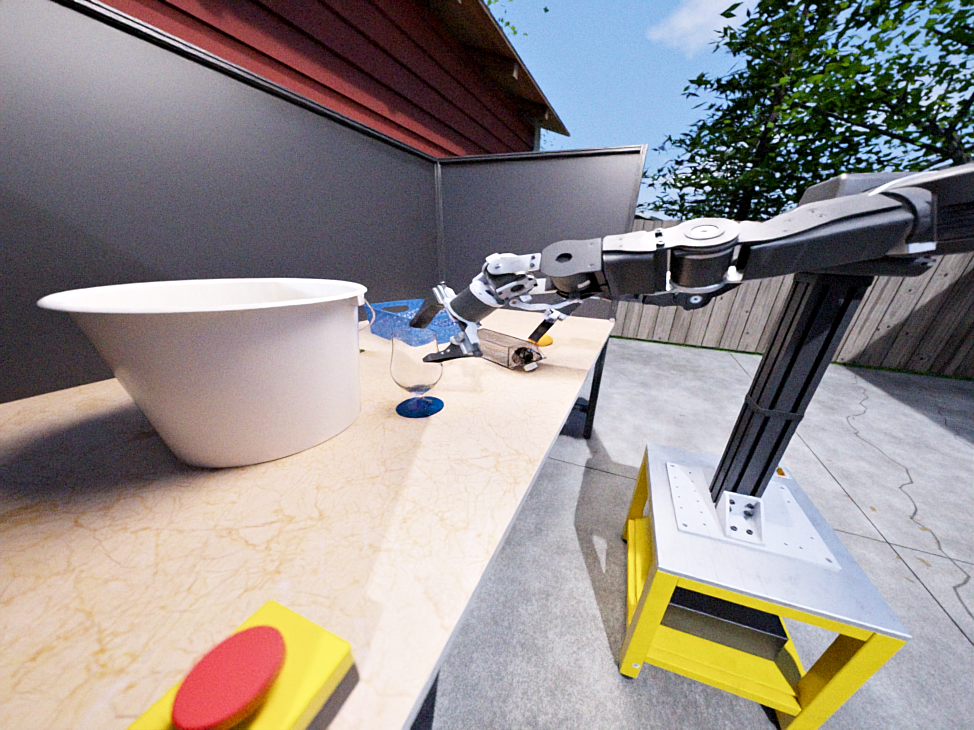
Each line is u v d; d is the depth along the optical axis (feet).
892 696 2.082
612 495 3.723
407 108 4.599
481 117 6.334
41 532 0.925
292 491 1.113
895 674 2.194
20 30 1.455
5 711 0.578
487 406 1.770
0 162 1.473
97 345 0.968
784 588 1.564
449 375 2.180
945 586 2.813
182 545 0.902
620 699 2.018
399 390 1.924
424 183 4.096
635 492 2.848
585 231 3.904
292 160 2.610
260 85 2.296
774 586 1.572
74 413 1.542
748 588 1.557
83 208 1.710
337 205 3.053
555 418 1.670
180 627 0.712
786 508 1.857
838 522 3.462
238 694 0.469
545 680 2.093
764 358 1.742
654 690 2.066
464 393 1.918
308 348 1.185
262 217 2.493
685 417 5.603
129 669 0.640
